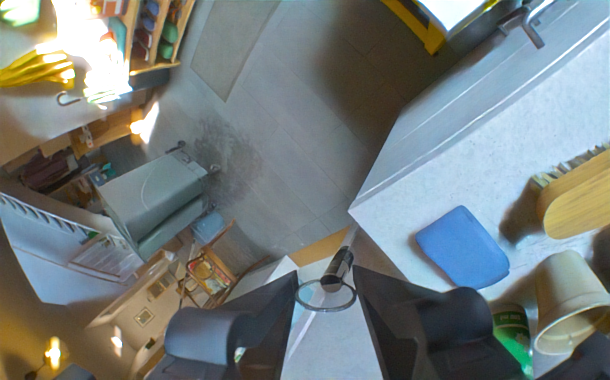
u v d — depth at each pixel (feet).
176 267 15.697
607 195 0.217
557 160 0.361
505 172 0.465
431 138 0.711
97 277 9.338
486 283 0.559
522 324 0.517
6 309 2.551
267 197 5.304
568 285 0.327
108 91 3.733
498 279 0.532
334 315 2.347
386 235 0.782
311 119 3.685
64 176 9.003
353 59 2.829
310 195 4.596
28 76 1.835
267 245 6.463
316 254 5.490
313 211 4.793
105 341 9.124
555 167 0.360
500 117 0.413
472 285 0.594
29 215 7.710
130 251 11.534
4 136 2.090
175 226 5.172
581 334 0.279
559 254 0.425
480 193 0.532
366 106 3.119
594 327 0.245
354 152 3.618
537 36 0.388
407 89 2.696
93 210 9.395
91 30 2.564
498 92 0.496
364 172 3.717
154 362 7.302
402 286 0.234
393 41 2.435
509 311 0.586
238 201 6.015
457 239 0.550
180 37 3.762
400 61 2.539
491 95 0.528
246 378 0.208
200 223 6.368
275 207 5.349
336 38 2.763
